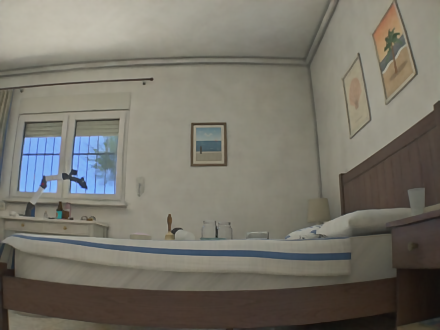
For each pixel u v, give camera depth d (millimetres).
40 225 3238
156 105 4003
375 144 2389
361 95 2610
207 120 3953
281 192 3746
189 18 3374
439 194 1503
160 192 3754
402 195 1897
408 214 1456
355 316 1255
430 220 1013
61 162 3820
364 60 2508
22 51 3732
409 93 1870
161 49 3920
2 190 3759
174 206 3717
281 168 3812
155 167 3823
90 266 1361
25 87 3979
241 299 1285
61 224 3243
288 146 3873
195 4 3162
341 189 2941
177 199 3735
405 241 1175
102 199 3736
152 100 4019
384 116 2229
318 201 3180
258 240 1389
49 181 3538
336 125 3242
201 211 3702
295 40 3727
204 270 1314
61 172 3801
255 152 3858
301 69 4113
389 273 1339
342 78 2989
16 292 1281
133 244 1357
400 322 1186
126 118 3978
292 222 3664
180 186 3770
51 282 1298
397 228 1248
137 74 4106
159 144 3887
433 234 987
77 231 3227
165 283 1347
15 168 3814
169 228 1879
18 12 3029
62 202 3612
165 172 3809
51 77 4120
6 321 1267
